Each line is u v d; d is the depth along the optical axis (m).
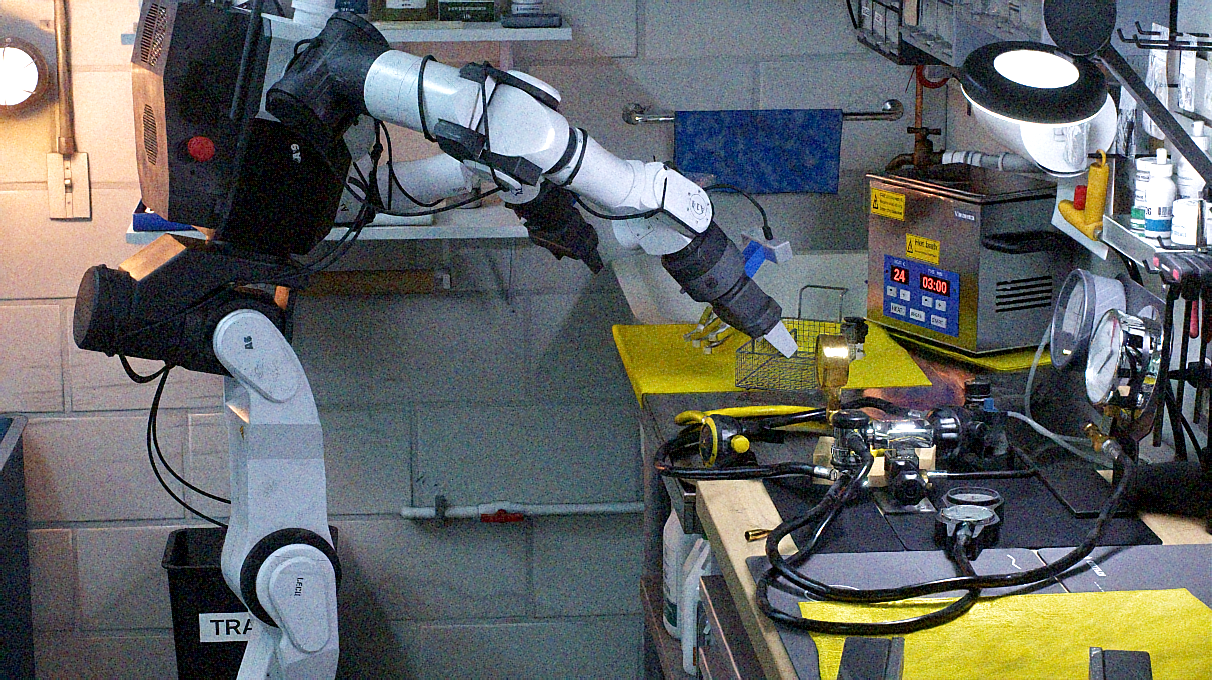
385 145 4.549
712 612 2.860
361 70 3.249
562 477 4.707
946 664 2.390
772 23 4.558
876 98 4.602
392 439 4.665
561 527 4.727
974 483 2.994
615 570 4.753
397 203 3.864
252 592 3.598
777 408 3.396
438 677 4.770
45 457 4.620
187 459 4.644
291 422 3.557
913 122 4.617
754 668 2.675
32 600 4.675
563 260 4.619
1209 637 2.462
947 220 3.700
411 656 4.758
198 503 4.661
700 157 4.507
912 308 3.795
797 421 3.336
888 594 2.551
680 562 3.630
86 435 4.618
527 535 4.727
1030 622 2.504
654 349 3.778
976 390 3.461
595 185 3.227
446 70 3.199
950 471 3.135
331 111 3.280
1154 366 2.822
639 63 4.555
